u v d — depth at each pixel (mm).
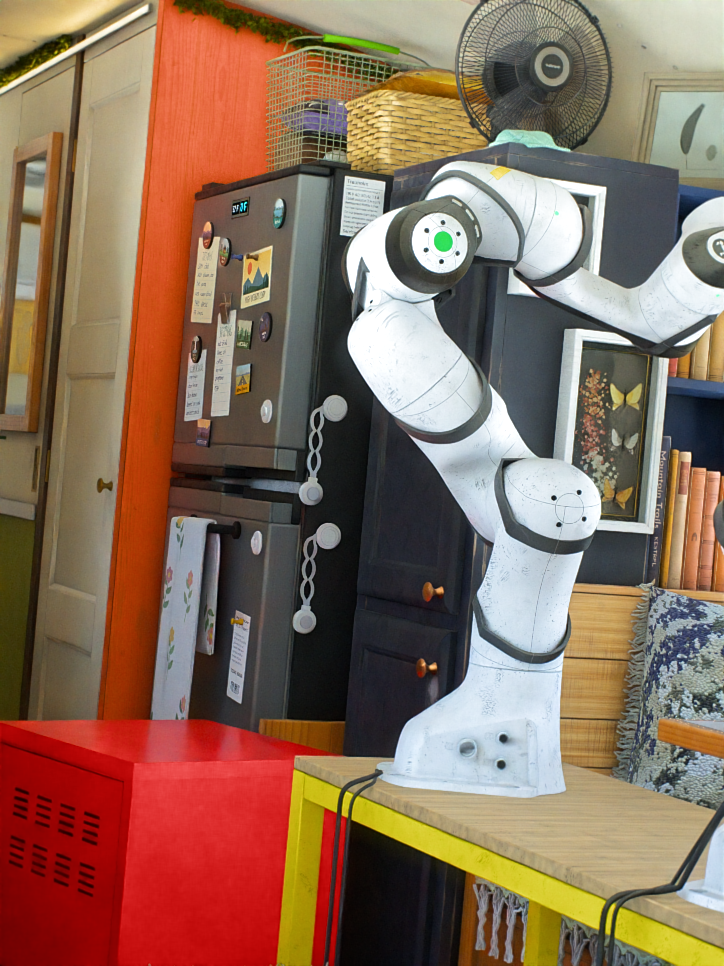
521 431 3166
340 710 3588
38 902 3113
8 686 4710
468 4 3703
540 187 2451
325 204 3544
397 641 3320
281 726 3514
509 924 2977
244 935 3070
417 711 3252
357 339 2389
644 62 3639
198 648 3709
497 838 2097
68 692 4318
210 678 3729
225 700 3649
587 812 2313
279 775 3092
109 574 4084
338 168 3563
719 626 3110
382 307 2391
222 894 3042
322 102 3906
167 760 2985
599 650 3181
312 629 3549
